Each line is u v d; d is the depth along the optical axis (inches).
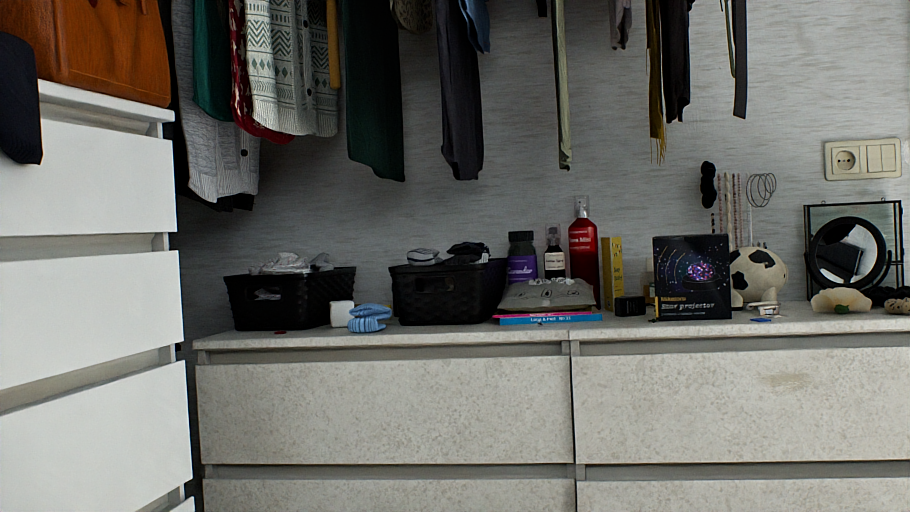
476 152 77.19
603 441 64.44
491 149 81.67
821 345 63.02
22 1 47.62
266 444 69.19
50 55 47.89
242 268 86.16
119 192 54.25
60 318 48.03
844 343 62.74
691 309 66.34
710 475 64.62
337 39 71.93
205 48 66.77
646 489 63.71
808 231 74.78
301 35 73.93
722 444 63.01
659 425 63.72
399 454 67.40
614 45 72.47
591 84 79.95
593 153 80.12
